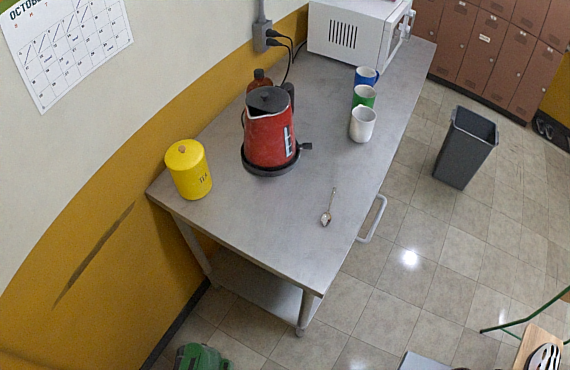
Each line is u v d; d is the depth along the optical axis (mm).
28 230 544
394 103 1153
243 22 973
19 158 471
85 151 645
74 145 606
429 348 1412
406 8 1203
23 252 540
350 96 1170
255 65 1172
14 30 338
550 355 804
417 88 1222
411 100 1170
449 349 1395
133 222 915
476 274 1647
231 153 997
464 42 2261
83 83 559
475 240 1785
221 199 896
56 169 579
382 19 1050
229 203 888
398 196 1992
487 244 1763
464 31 2184
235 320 1539
